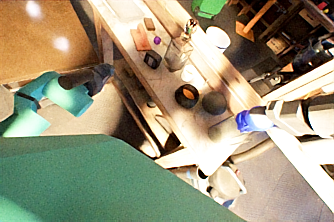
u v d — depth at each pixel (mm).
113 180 55
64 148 55
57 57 1005
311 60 734
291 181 1762
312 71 669
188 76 684
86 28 1763
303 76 702
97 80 439
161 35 827
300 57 788
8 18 1013
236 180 794
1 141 52
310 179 689
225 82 824
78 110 348
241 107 752
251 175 1613
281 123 336
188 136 596
